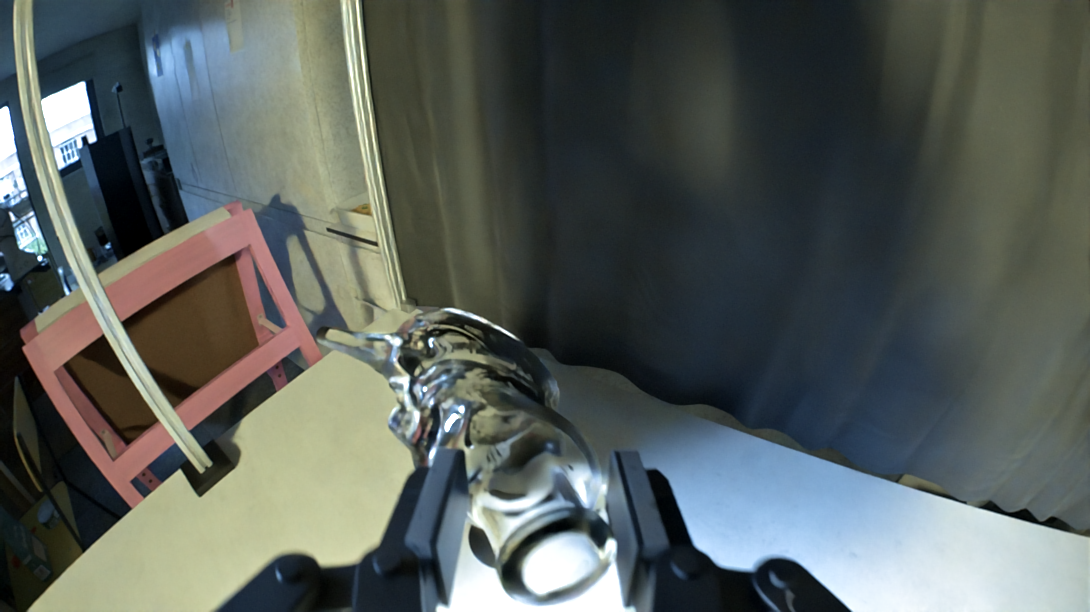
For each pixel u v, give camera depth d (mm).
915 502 341
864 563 301
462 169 488
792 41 262
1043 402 230
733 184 343
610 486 110
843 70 245
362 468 425
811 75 268
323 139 826
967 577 249
